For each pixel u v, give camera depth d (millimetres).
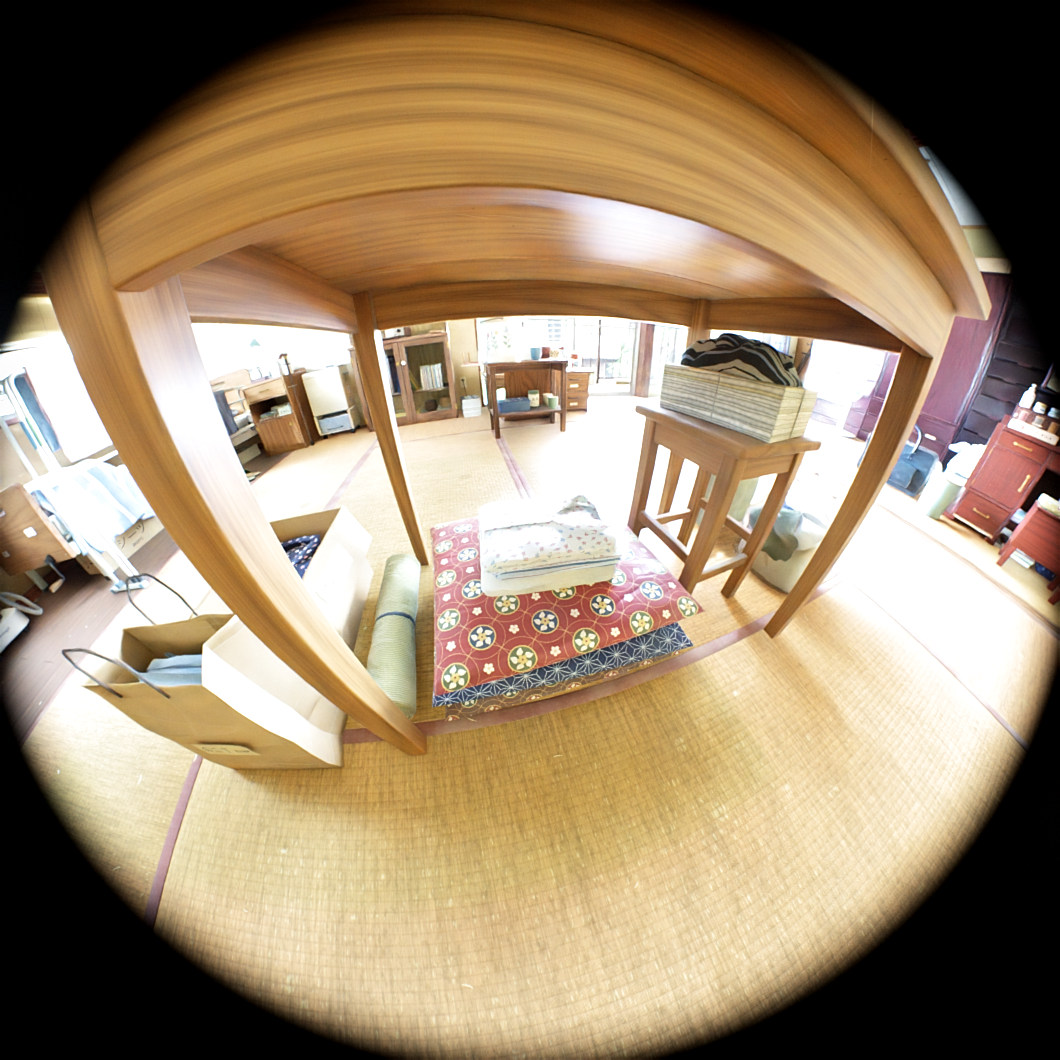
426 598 684
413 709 414
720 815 272
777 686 420
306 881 202
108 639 456
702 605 615
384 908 195
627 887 219
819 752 300
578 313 517
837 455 1528
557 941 173
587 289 490
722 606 604
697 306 529
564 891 224
